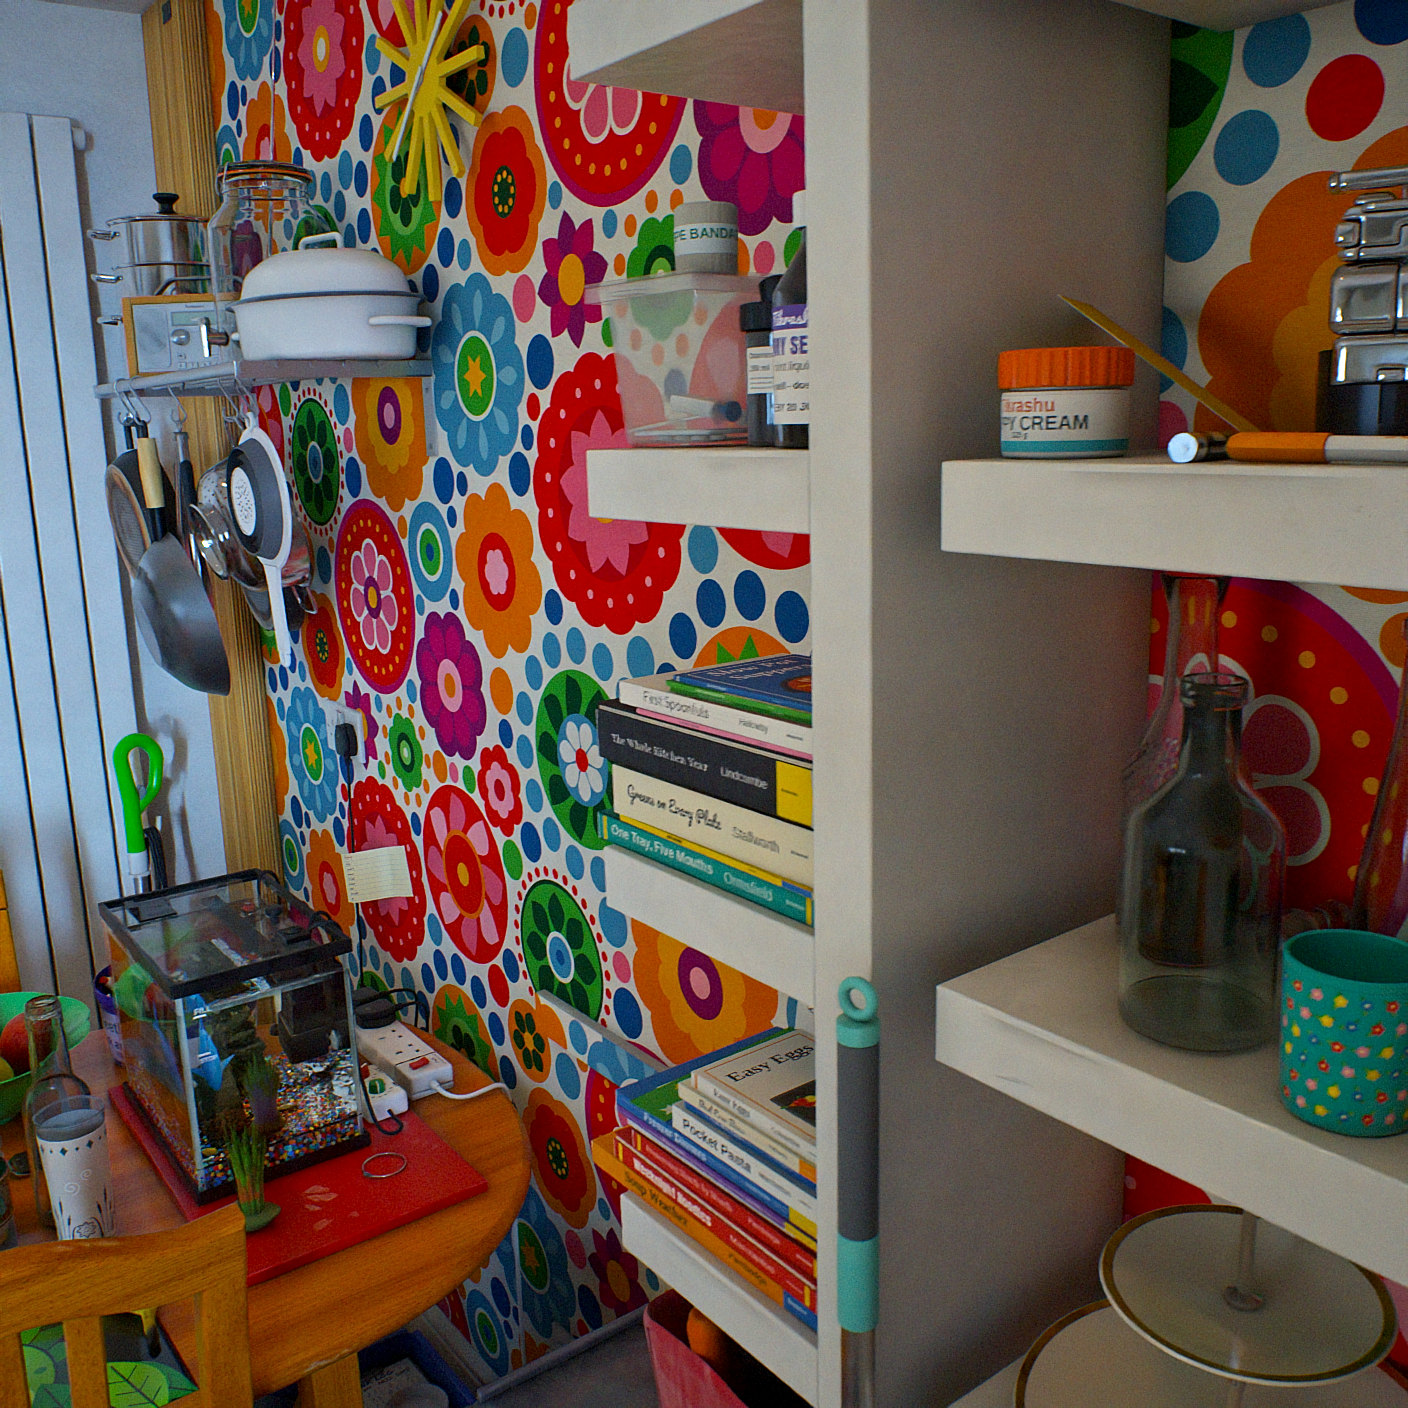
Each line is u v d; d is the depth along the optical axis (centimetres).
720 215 90.9
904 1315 87.0
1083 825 91.0
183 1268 105.0
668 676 100.7
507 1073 188.7
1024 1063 73.4
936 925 82.9
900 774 78.8
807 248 75.0
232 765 259.2
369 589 203.0
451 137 157.7
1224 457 63.8
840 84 71.0
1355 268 64.6
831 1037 83.7
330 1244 139.5
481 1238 142.1
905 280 73.2
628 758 99.7
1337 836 83.5
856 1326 80.9
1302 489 55.7
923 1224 86.8
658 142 129.1
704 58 86.8
